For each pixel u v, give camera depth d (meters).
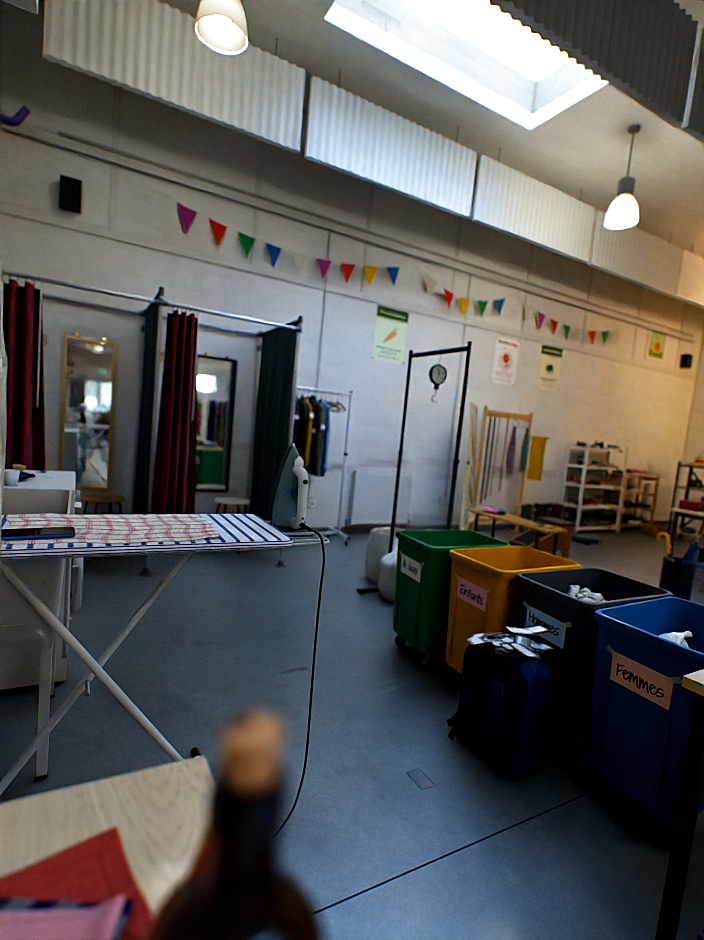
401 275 5.537
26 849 0.505
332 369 5.280
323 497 5.427
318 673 2.429
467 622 2.327
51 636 1.567
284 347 4.252
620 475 7.530
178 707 2.044
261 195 4.692
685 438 8.730
